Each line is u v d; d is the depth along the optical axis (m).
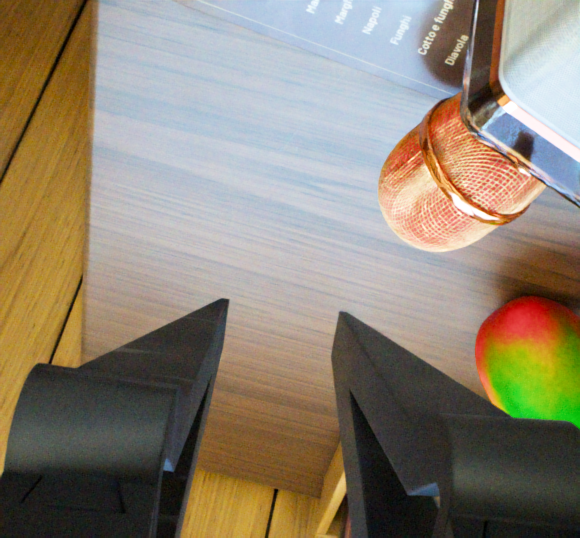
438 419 0.145
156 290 0.669
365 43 0.482
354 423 0.192
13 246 1.001
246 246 0.620
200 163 0.573
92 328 0.715
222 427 0.785
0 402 0.906
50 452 0.134
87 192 0.610
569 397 0.558
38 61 1.147
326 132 0.539
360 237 0.596
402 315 0.643
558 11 0.363
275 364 0.709
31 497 0.130
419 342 0.661
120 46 0.520
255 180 0.575
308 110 0.530
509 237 0.574
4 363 0.928
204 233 0.617
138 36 0.513
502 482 0.139
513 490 0.139
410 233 0.467
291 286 0.641
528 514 0.139
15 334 0.947
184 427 0.159
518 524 0.139
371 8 0.466
